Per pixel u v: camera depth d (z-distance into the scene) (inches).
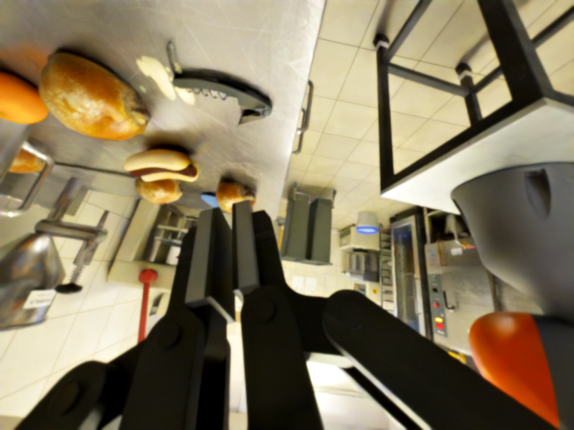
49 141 15.89
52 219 20.79
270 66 7.59
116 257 35.02
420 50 35.96
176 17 6.50
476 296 59.96
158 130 12.44
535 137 13.09
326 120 54.63
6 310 16.68
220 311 2.27
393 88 43.37
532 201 15.40
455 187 20.17
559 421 10.77
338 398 127.77
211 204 25.35
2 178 12.28
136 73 8.74
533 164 15.39
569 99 11.80
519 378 12.63
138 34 7.18
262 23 6.32
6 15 7.21
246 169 15.60
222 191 17.69
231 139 12.24
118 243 36.89
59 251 26.67
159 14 6.49
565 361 12.15
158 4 6.24
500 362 13.73
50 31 7.53
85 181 23.33
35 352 25.83
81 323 31.96
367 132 56.65
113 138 9.97
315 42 6.63
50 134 14.82
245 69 7.85
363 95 45.96
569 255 13.78
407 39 34.69
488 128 13.80
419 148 59.76
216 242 2.57
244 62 7.59
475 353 15.66
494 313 16.52
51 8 6.78
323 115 53.14
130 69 8.59
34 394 26.61
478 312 58.67
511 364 13.23
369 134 57.27
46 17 7.08
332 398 127.41
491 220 17.11
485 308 57.06
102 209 32.17
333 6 31.96
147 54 7.84
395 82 42.07
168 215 52.83
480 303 58.56
